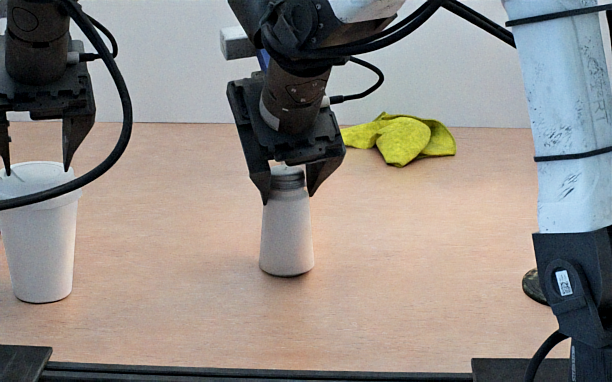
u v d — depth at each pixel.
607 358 0.941
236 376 1.073
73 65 1.188
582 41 0.926
